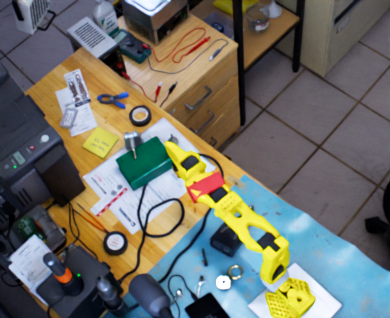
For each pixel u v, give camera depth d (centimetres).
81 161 145.7
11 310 190.8
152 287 108.8
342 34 257.5
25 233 126.3
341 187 232.0
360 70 271.4
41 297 107.6
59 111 155.5
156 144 144.5
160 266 128.2
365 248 214.8
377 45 281.7
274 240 107.4
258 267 129.1
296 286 123.4
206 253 130.9
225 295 124.4
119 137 151.0
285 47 271.9
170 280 126.1
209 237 133.6
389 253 213.4
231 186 143.0
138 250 130.0
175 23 201.8
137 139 145.3
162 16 193.4
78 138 150.2
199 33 204.4
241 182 143.5
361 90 263.9
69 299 107.8
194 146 150.1
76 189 136.8
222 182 114.6
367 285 126.4
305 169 237.1
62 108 156.1
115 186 141.4
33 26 158.0
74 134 150.9
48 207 134.5
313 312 121.1
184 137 151.8
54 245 126.3
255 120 252.1
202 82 195.5
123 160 141.0
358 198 228.8
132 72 192.4
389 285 126.2
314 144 245.1
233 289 125.4
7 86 140.4
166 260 129.3
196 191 112.9
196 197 112.4
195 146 150.1
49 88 160.5
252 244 106.8
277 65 272.1
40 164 123.8
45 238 126.3
